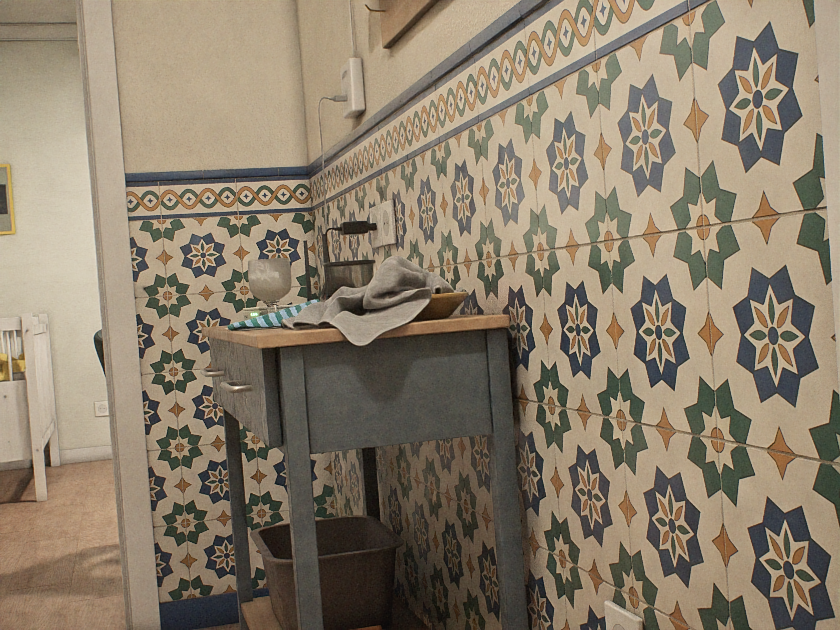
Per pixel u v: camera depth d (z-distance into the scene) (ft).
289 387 4.620
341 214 8.399
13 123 20.361
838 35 2.590
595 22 3.907
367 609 6.487
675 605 3.669
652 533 3.790
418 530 6.884
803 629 2.970
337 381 4.696
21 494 17.337
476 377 4.866
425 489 6.645
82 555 12.549
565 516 4.536
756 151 3.010
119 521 9.278
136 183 9.207
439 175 5.868
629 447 3.911
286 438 4.621
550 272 4.488
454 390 4.839
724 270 3.213
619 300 3.896
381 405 4.749
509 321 4.853
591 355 4.162
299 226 9.583
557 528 4.632
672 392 3.573
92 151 9.117
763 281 3.025
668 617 3.728
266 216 9.505
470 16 5.199
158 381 9.260
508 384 4.886
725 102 3.139
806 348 2.860
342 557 6.404
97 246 9.224
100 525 14.275
